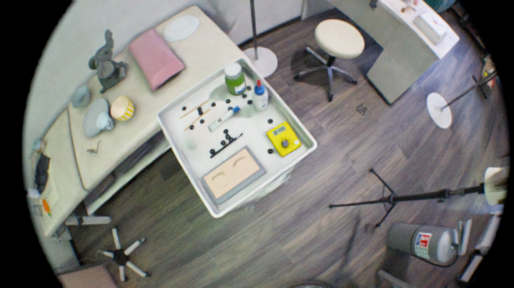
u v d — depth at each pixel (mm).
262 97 573
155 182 1431
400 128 1506
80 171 767
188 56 890
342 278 1249
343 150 1470
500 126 1516
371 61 1663
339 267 1272
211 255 1308
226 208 589
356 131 1503
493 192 298
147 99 841
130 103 764
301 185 1417
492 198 303
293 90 1586
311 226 1350
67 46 620
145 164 1211
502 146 1447
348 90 1586
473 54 1805
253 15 1122
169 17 1001
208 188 589
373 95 1576
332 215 1364
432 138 1483
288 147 611
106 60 725
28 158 789
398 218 1338
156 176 1442
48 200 721
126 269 1257
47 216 698
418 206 1351
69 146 802
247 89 669
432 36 803
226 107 663
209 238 1338
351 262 1277
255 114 656
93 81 891
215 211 581
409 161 1440
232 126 647
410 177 1409
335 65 1644
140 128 808
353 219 1352
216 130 645
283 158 622
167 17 991
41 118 749
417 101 1569
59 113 872
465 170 1402
